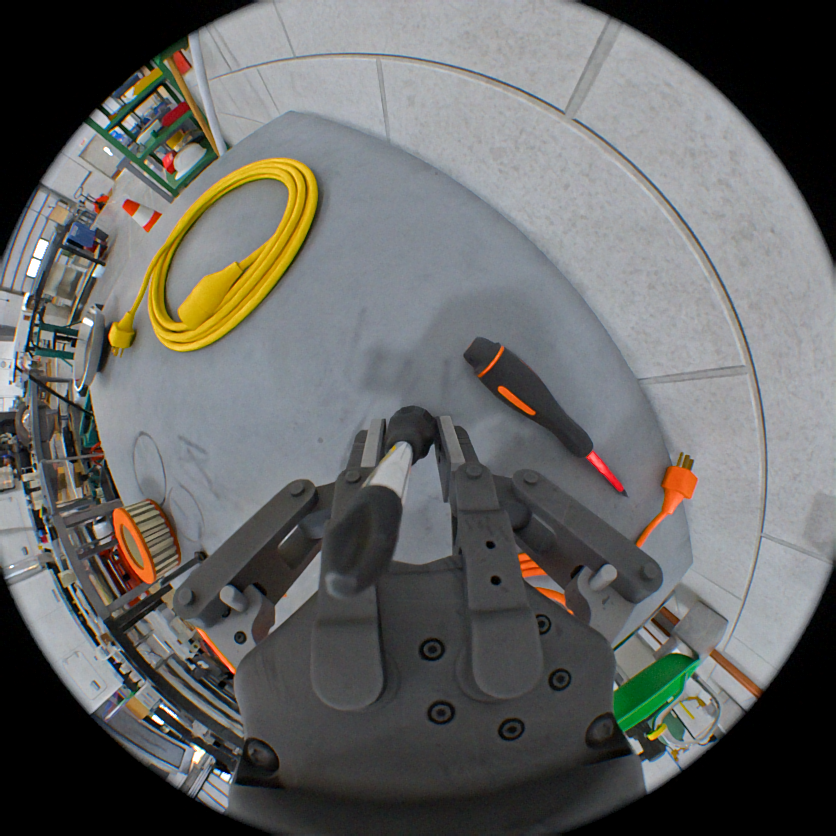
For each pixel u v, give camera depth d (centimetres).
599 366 16.5
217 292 14.5
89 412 95.6
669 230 6.7
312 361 16.9
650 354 14.9
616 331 17.2
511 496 7.3
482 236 16.5
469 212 16.4
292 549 7.0
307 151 16.4
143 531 13.8
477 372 14.8
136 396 17.4
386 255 16.7
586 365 16.6
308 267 16.8
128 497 17.9
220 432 17.2
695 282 7.3
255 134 16.3
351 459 9.2
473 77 5.8
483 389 16.8
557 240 15.6
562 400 16.7
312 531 7.2
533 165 10.9
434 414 16.9
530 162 10.8
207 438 17.3
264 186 16.6
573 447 15.2
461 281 16.6
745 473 8.0
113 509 76.9
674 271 8.4
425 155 17.1
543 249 17.8
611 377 16.5
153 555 13.9
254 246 16.8
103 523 118.0
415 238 16.6
